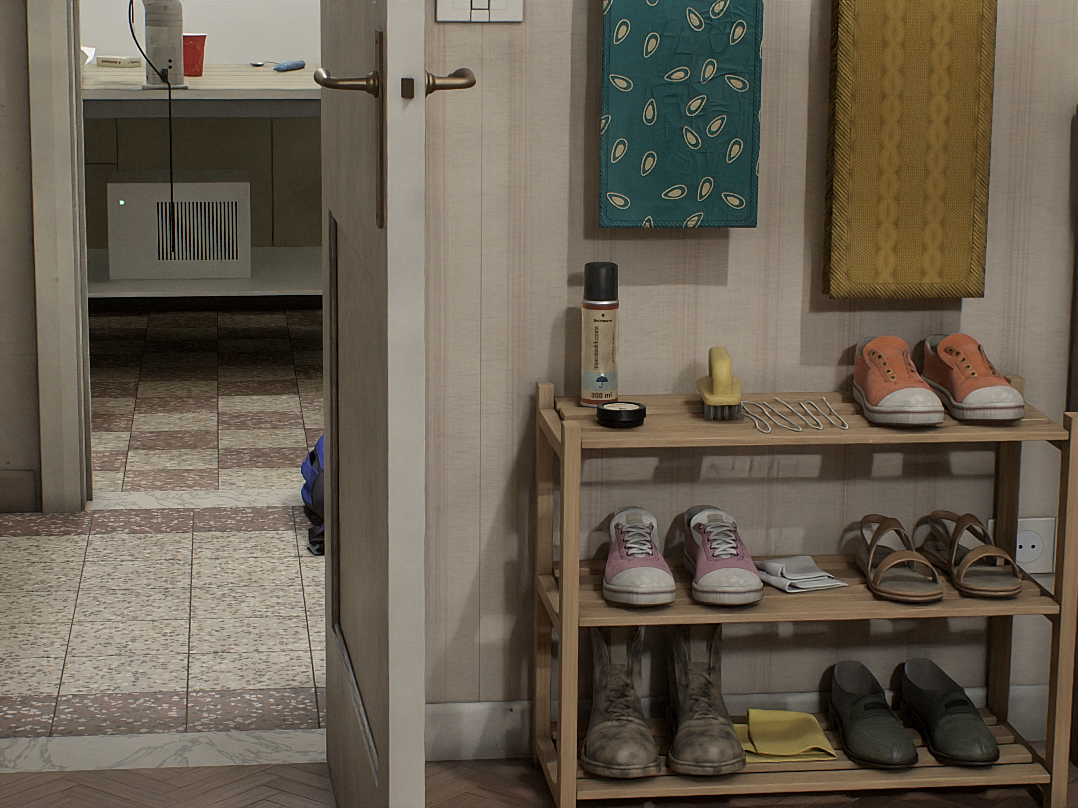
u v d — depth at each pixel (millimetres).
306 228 7422
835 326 3611
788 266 3584
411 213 2599
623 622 3331
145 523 5003
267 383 6417
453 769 3626
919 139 3469
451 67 3468
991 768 3474
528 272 3540
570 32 3479
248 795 3515
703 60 3423
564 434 3266
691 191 3457
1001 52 3559
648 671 3682
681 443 3291
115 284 6465
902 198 3483
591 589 3486
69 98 4935
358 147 2899
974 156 3484
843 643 3710
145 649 4180
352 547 3238
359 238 2914
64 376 5026
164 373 6535
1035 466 3691
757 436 3305
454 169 3497
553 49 3480
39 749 3693
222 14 7065
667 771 3468
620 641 3532
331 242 3372
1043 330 3650
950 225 3500
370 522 2979
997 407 3360
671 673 3572
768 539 3663
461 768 3630
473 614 3631
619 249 3549
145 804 3476
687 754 3415
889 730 3495
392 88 2570
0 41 4896
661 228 3550
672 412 3451
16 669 4068
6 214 4964
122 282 6499
